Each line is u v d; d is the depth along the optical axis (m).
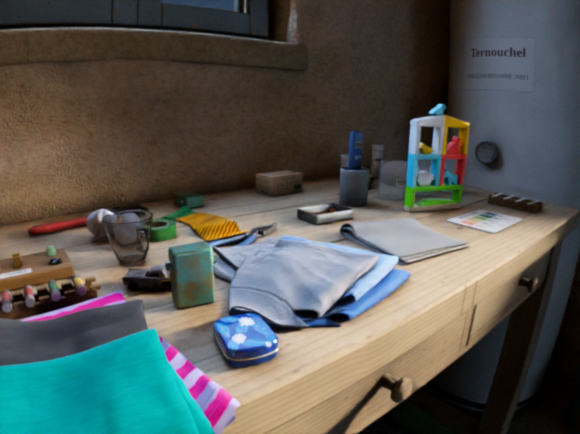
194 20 0.912
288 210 0.787
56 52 0.658
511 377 0.928
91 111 0.749
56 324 0.309
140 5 0.821
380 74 1.236
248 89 0.960
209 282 0.400
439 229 0.674
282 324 0.358
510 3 0.994
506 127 1.094
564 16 0.934
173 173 0.877
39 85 0.661
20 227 0.652
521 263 0.582
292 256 0.475
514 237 0.631
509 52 1.035
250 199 0.879
